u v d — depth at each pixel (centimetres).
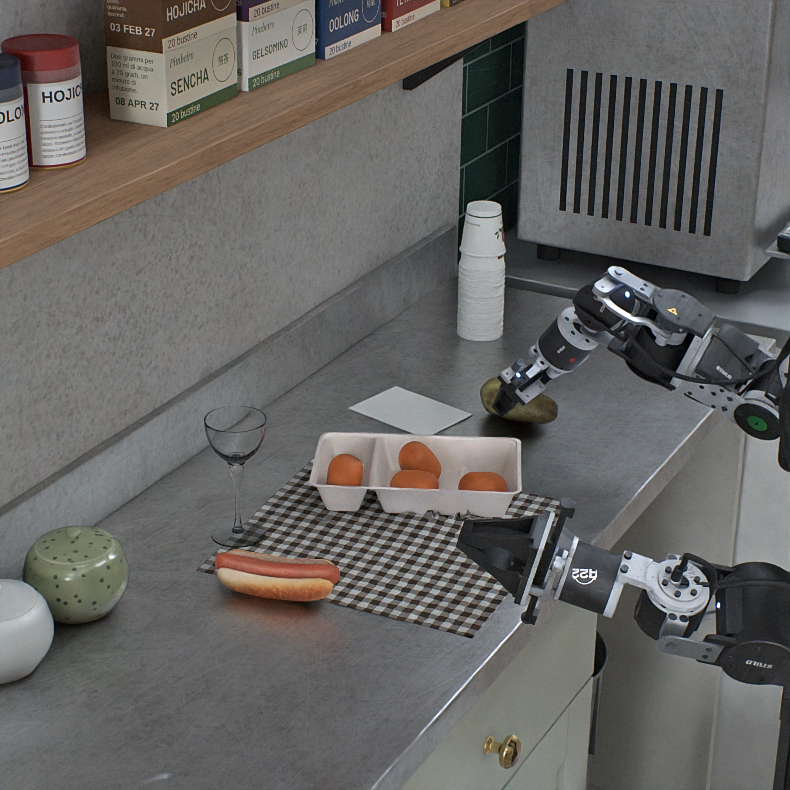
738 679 162.3
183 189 201.8
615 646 275.7
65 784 155.5
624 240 264.3
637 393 230.4
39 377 185.4
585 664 204.8
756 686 273.6
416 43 203.9
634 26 251.8
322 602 183.1
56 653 174.0
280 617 180.4
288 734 162.4
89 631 177.6
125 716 164.6
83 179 157.7
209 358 214.1
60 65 156.7
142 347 201.0
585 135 261.2
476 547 163.6
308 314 231.8
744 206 253.7
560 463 212.1
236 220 213.1
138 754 159.4
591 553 161.7
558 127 262.7
